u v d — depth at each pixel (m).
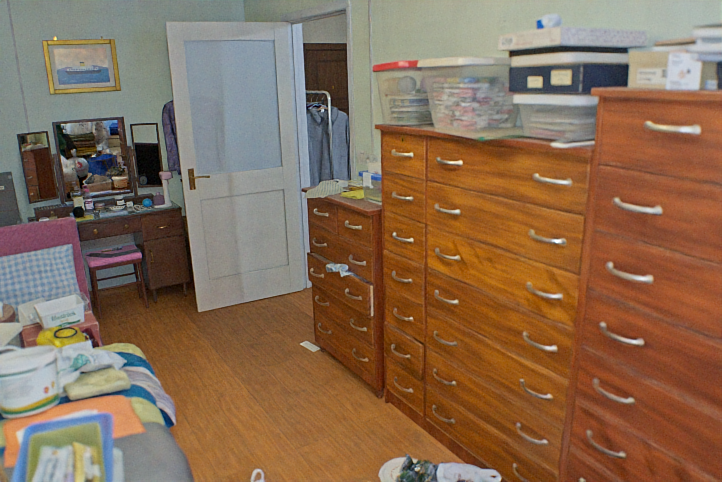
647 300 1.505
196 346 3.652
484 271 2.126
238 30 3.809
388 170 2.561
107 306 4.338
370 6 3.070
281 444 2.648
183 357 3.510
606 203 1.577
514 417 2.120
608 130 1.531
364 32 3.173
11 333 2.121
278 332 3.827
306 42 8.105
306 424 2.799
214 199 4.035
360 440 2.663
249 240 4.241
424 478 2.040
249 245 4.251
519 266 1.965
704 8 1.613
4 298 2.614
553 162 1.759
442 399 2.511
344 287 2.992
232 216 4.131
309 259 3.312
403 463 2.148
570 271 1.771
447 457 2.522
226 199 4.078
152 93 4.381
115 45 4.154
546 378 1.944
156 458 1.439
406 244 2.541
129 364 2.151
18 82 3.865
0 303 2.372
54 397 1.574
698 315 1.376
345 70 8.548
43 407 1.535
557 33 1.603
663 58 1.439
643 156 1.447
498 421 2.205
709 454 1.398
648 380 1.539
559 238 1.785
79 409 1.568
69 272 2.791
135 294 4.572
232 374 3.294
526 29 2.201
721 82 1.279
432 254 2.387
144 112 4.382
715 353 1.349
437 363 2.495
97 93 4.165
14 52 3.808
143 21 4.219
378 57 3.100
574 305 1.785
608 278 1.612
